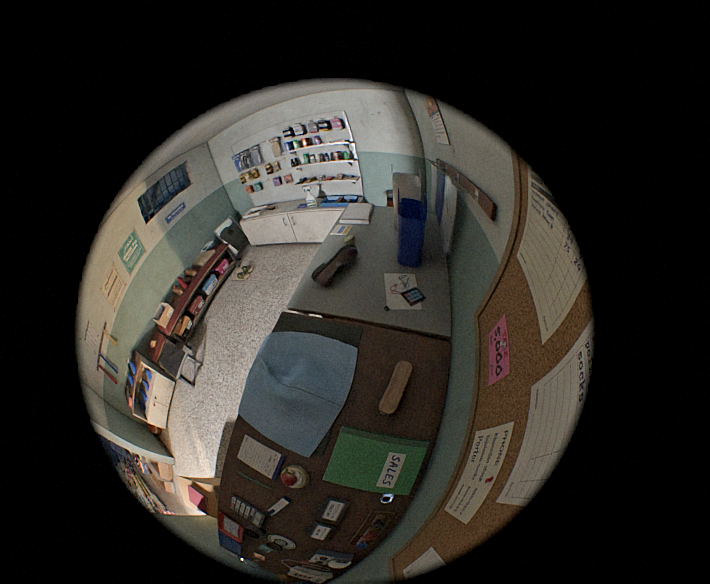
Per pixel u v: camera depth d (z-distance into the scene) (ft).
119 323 2.813
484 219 0.920
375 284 2.423
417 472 1.269
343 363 1.972
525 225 0.321
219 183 5.402
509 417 0.463
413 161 3.614
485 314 1.000
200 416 4.516
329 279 2.384
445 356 1.831
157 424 3.785
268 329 5.572
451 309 2.106
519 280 0.535
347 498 1.303
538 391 0.297
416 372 1.819
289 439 1.672
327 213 5.571
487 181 0.559
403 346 1.974
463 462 0.696
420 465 1.300
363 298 2.346
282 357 2.111
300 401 1.687
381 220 3.185
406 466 1.328
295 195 6.220
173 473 3.260
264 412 1.839
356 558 0.643
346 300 2.371
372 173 4.677
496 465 0.360
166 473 2.797
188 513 1.943
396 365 1.758
